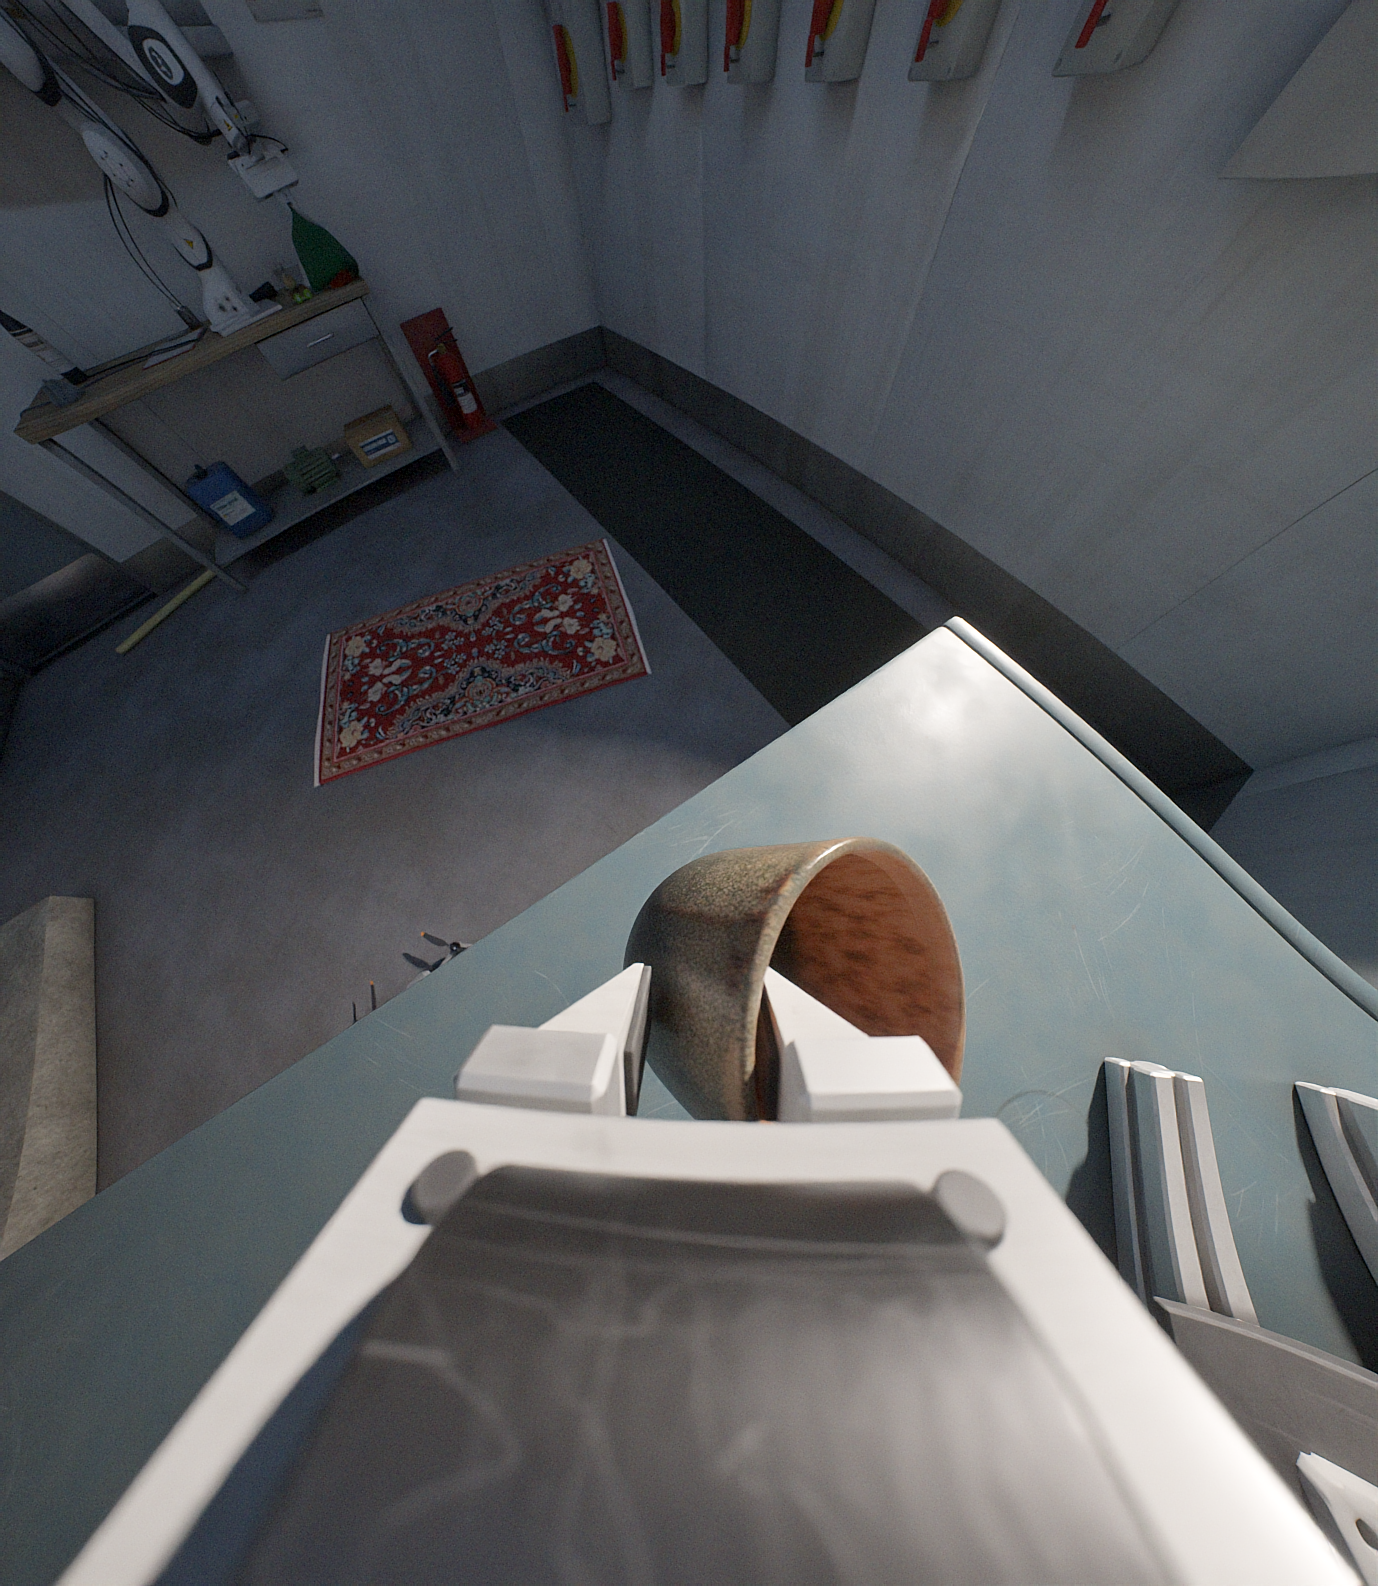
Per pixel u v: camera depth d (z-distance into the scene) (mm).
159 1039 1104
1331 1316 148
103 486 1327
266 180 1107
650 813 1303
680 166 1306
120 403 1204
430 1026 228
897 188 898
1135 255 675
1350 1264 153
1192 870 228
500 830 1316
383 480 2236
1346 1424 120
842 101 866
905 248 972
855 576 1634
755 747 1367
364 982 1152
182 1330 171
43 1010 1038
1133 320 728
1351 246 529
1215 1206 145
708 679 1488
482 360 2178
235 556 1816
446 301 1875
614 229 1765
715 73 1033
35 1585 149
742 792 272
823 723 288
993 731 276
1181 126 575
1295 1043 186
